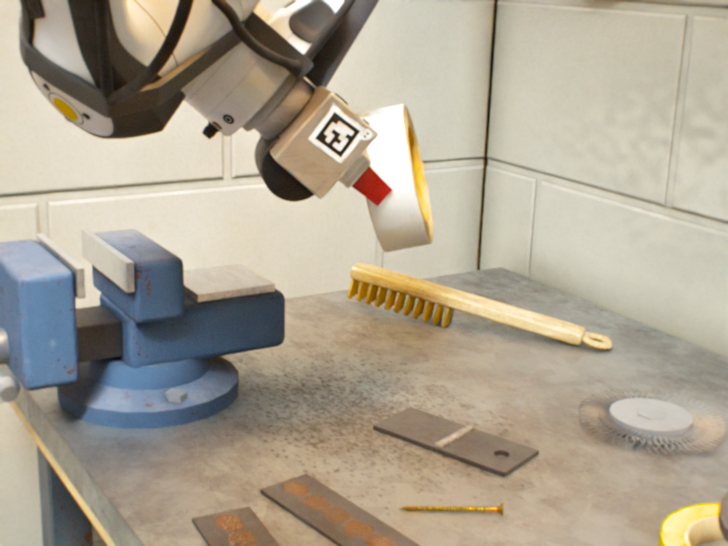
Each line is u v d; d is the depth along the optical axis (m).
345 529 0.683
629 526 0.706
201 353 0.868
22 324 0.770
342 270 1.260
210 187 1.146
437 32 1.243
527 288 1.224
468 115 1.298
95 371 0.861
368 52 1.202
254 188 1.170
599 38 1.137
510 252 1.309
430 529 0.693
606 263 1.167
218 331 0.871
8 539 1.124
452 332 1.068
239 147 1.148
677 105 1.060
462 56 1.271
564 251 1.223
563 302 1.177
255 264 1.196
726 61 0.999
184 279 0.897
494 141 1.310
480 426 0.852
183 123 1.107
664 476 0.778
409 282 1.081
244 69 0.729
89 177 1.070
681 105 1.056
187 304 0.857
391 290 1.090
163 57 0.519
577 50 1.167
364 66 1.204
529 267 1.285
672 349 1.041
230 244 1.173
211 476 0.754
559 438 0.835
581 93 1.170
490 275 1.271
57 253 0.818
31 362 0.779
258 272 1.200
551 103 1.214
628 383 0.951
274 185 0.762
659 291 1.105
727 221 1.021
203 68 0.646
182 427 0.831
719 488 0.762
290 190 0.765
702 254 1.050
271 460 0.781
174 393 0.839
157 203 1.115
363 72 1.205
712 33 1.009
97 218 1.085
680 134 1.058
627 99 1.113
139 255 0.824
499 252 1.327
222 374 0.892
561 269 1.232
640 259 1.123
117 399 0.834
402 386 0.927
